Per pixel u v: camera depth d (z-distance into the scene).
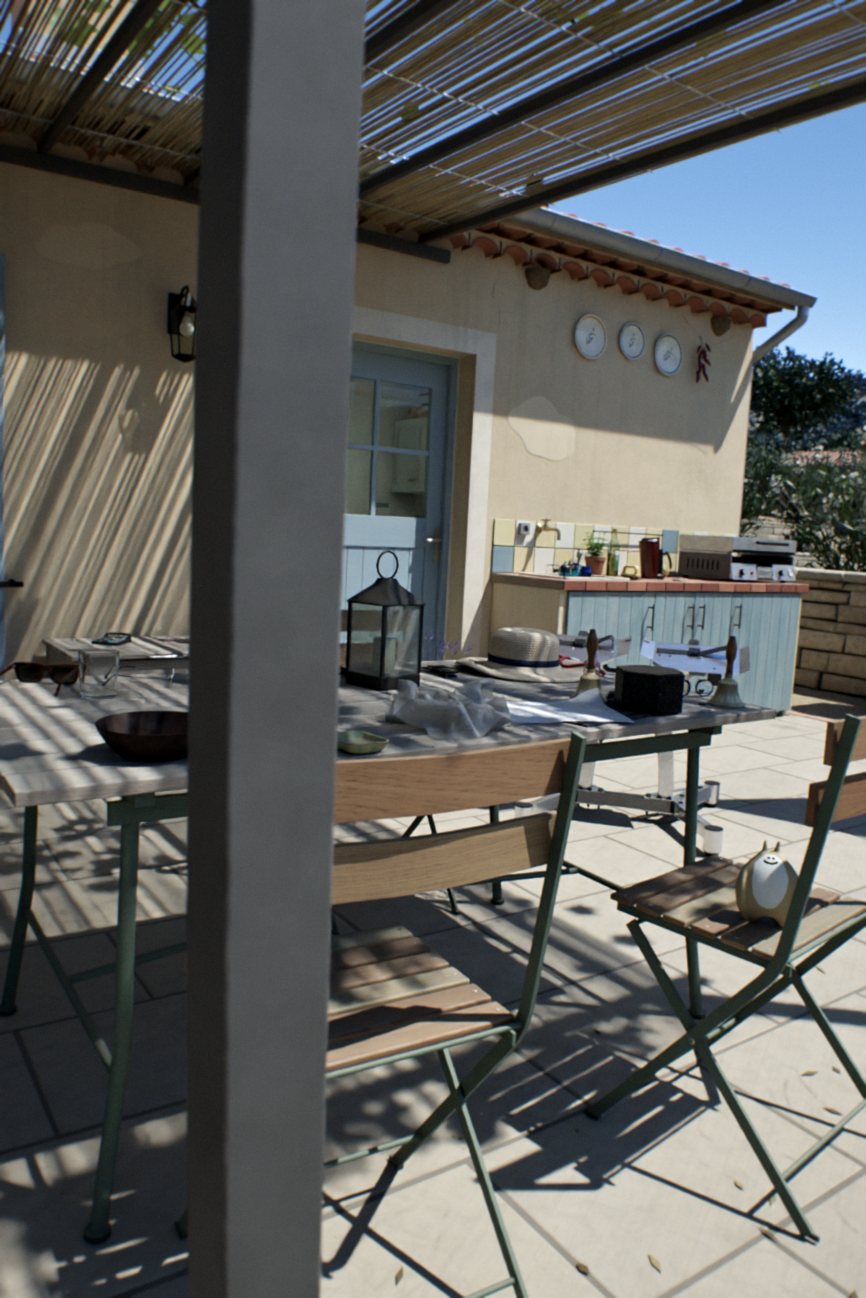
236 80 0.414
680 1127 1.734
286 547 0.446
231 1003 0.462
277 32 0.408
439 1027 1.214
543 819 1.174
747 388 6.374
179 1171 1.547
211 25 0.438
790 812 3.882
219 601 0.446
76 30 2.756
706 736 2.055
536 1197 1.529
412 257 4.769
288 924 0.474
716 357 6.156
